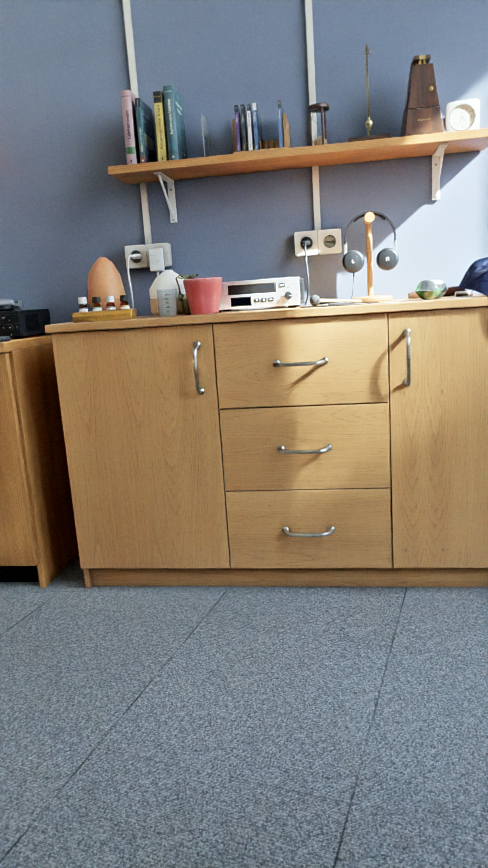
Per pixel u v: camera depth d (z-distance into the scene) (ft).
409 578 5.959
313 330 5.499
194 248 6.819
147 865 3.205
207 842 3.317
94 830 3.441
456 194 6.345
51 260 7.068
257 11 6.251
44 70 6.652
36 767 3.945
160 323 5.636
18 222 7.030
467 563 5.742
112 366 5.824
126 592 6.259
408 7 6.061
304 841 3.284
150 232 6.819
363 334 5.447
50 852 3.321
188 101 6.516
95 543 6.228
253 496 5.895
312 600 5.842
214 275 6.850
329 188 6.501
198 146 6.595
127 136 6.171
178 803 3.588
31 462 6.283
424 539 5.751
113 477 6.054
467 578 5.880
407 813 3.415
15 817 3.566
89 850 3.317
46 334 7.036
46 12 6.529
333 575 6.060
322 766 3.794
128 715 4.385
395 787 3.597
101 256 6.979
